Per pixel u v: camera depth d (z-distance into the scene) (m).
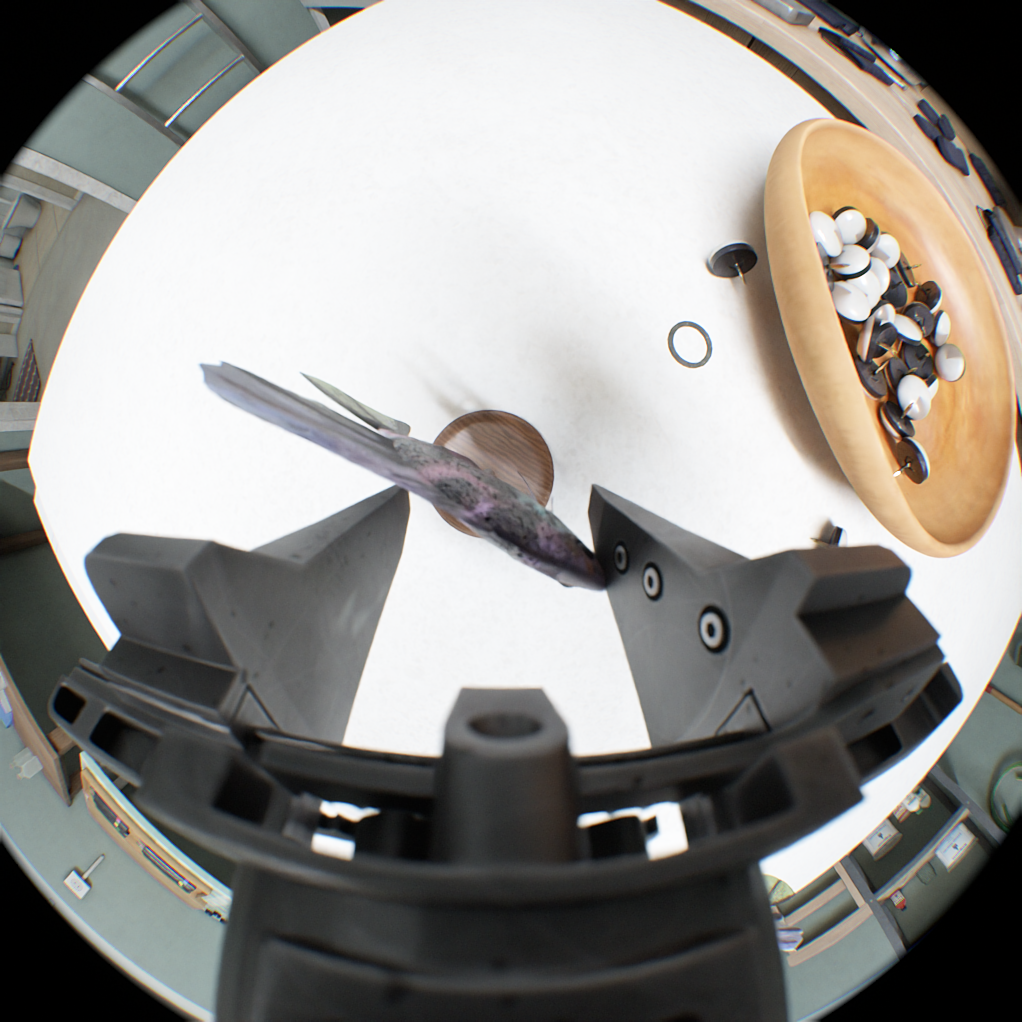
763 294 0.194
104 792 0.450
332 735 0.067
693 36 0.143
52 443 0.232
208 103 0.519
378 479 0.222
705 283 0.196
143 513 0.234
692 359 0.204
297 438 0.220
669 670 0.068
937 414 0.165
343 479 0.223
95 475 0.233
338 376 0.214
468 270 0.202
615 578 0.094
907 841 0.501
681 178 0.184
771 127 0.164
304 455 0.221
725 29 0.150
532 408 0.212
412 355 0.211
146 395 0.220
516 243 0.198
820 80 0.127
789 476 0.210
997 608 0.212
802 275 0.114
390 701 0.243
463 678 0.238
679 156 0.180
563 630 0.230
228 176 0.190
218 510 0.230
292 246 0.201
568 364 0.208
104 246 0.956
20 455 0.711
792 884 0.288
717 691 0.052
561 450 0.215
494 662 0.235
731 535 0.218
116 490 0.233
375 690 0.243
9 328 0.929
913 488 0.162
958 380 0.149
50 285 0.981
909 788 0.259
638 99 0.171
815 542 0.211
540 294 0.203
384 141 0.187
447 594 0.230
